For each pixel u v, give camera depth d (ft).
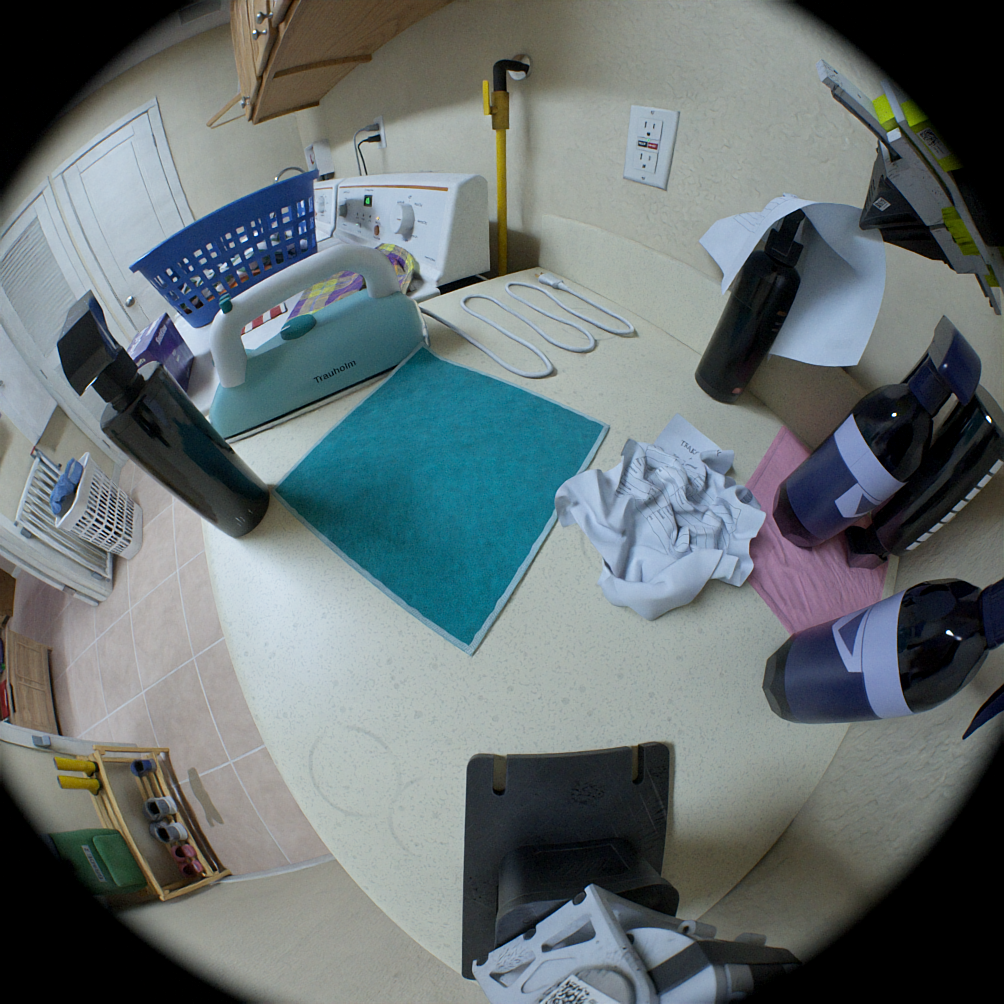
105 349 0.276
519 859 0.344
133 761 1.615
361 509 0.831
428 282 1.548
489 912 0.290
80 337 0.233
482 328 1.287
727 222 0.746
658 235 1.064
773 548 0.729
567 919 0.169
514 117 1.074
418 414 1.010
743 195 0.657
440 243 1.383
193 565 3.761
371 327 0.984
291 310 1.552
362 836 0.411
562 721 0.563
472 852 0.385
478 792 0.462
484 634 0.663
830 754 0.378
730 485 0.817
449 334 1.270
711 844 0.342
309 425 1.021
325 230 2.603
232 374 0.832
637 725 0.543
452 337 1.256
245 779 2.249
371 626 0.679
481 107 1.132
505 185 1.358
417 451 0.930
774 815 0.336
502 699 0.594
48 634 2.438
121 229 2.151
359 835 0.411
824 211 0.306
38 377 2.090
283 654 0.632
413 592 0.715
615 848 0.340
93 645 2.716
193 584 3.598
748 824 0.346
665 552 0.729
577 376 1.106
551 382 1.089
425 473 0.888
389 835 0.419
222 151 2.541
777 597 0.654
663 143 0.718
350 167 2.740
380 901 0.308
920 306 0.313
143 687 2.603
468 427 0.973
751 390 1.074
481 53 0.783
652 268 1.142
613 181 1.028
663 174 0.827
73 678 2.193
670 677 0.592
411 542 0.781
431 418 0.998
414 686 0.610
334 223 2.479
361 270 0.898
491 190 1.607
